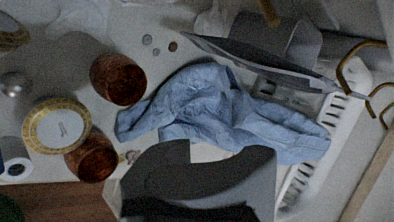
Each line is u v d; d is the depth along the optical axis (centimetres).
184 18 59.0
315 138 64.7
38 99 44.9
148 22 53.5
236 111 65.0
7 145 42.0
